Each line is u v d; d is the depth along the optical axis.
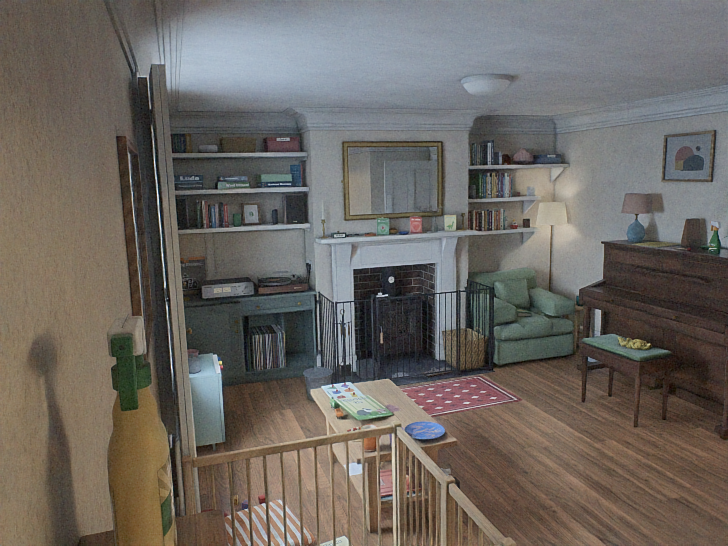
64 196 0.668
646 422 3.968
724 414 3.660
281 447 2.288
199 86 3.463
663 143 4.666
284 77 3.236
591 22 2.229
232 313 4.722
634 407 3.881
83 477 0.650
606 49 2.720
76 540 0.588
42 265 0.534
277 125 5.017
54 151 0.630
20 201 0.475
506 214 5.913
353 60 2.824
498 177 5.570
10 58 0.479
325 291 5.016
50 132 0.617
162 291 2.351
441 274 5.301
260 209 5.108
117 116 1.449
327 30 2.249
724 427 3.660
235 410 4.360
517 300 5.514
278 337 4.926
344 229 4.987
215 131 4.875
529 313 5.326
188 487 1.984
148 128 2.243
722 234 4.222
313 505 3.056
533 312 5.630
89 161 0.893
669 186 4.641
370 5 1.940
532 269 5.849
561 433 3.833
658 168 4.733
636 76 3.502
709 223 4.318
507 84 3.393
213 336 4.700
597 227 5.471
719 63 3.147
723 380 3.897
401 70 3.116
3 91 0.451
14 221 0.453
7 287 0.422
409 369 4.835
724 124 4.141
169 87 3.315
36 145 0.548
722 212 4.209
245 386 4.869
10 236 0.439
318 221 4.903
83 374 0.700
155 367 2.278
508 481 3.247
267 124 4.987
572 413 4.149
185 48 2.486
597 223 5.467
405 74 3.238
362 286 5.483
